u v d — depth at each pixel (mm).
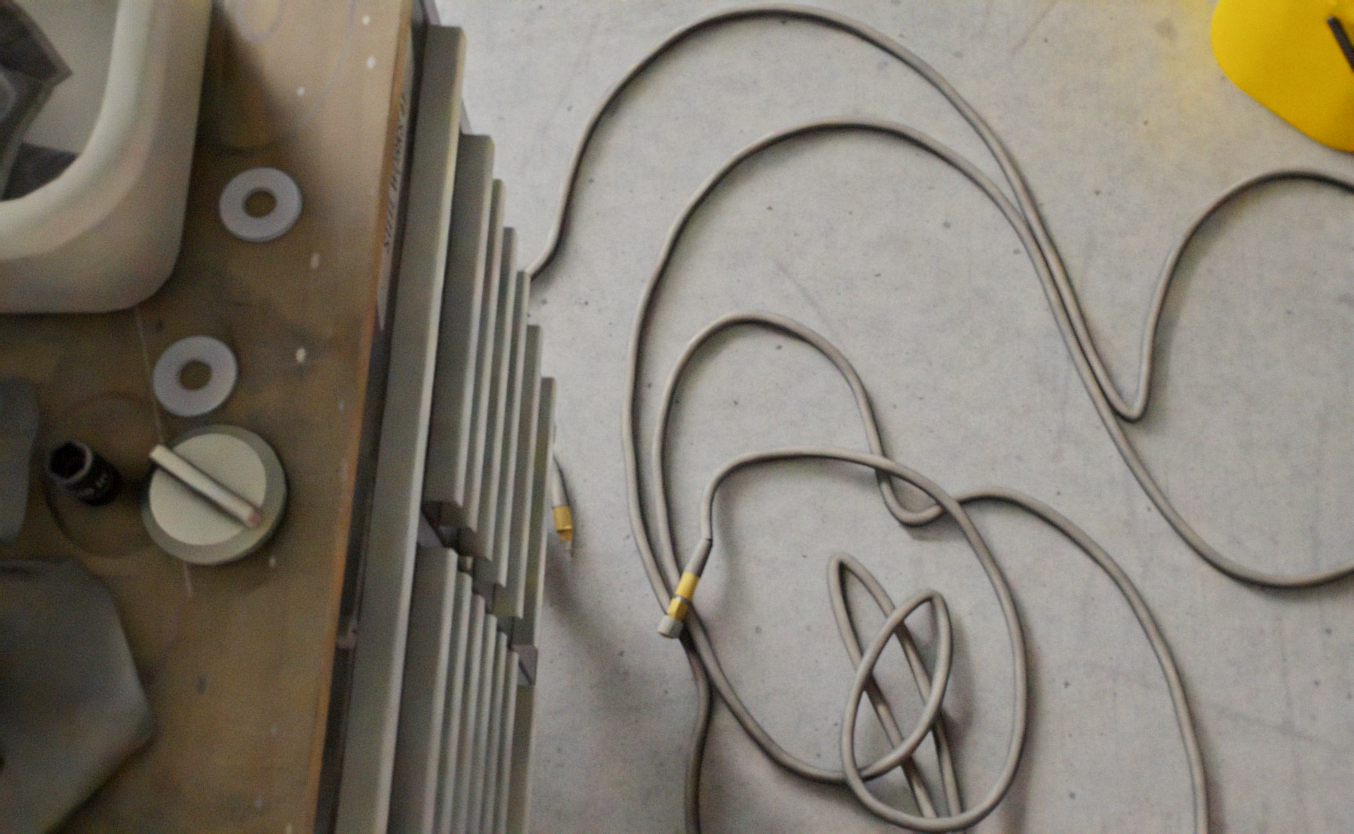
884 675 1741
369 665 783
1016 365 1873
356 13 835
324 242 785
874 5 2064
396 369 842
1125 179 1961
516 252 1176
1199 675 1733
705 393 1868
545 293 1921
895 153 1982
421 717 901
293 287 776
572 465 1839
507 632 1342
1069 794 1689
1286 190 1951
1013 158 1975
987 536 1796
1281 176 1943
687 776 1691
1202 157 1970
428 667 912
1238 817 1677
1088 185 1959
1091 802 1686
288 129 809
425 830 881
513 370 1211
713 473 1812
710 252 1936
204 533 699
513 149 1996
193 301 775
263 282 778
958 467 1827
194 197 796
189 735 697
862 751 1711
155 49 671
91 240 698
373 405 818
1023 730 1700
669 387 1854
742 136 1995
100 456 719
